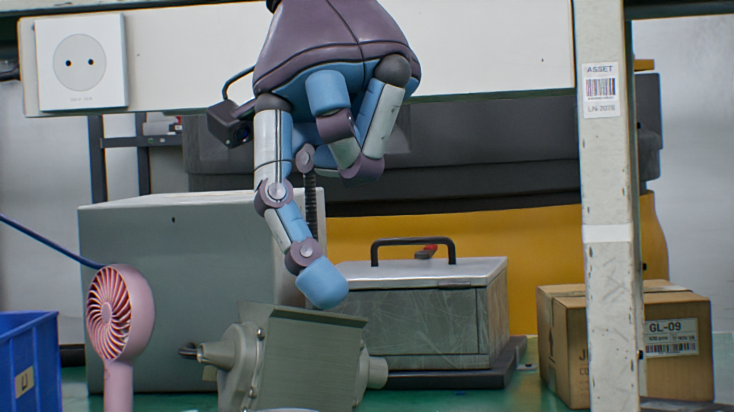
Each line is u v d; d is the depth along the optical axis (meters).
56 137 4.654
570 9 1.201
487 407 1.713
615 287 1.203
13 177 4.690
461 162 2.466
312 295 0.721
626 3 1.382
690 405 1.444
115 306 1.478
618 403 1.206
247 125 0.822
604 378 1.208
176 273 1.903
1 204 4.703
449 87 1.223
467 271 1.904
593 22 1.196
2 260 4.712
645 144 2.683
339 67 0.732
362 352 1.506
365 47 0.736
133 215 1.912
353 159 0.744
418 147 2.463
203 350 1.446
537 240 2.517
